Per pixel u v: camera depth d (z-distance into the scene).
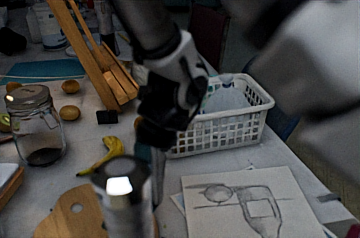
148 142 0.554
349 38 0.191
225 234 0.664
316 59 0.194
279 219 0.687
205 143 0.923
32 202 0.780
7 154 0.946
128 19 0.446
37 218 0.738
